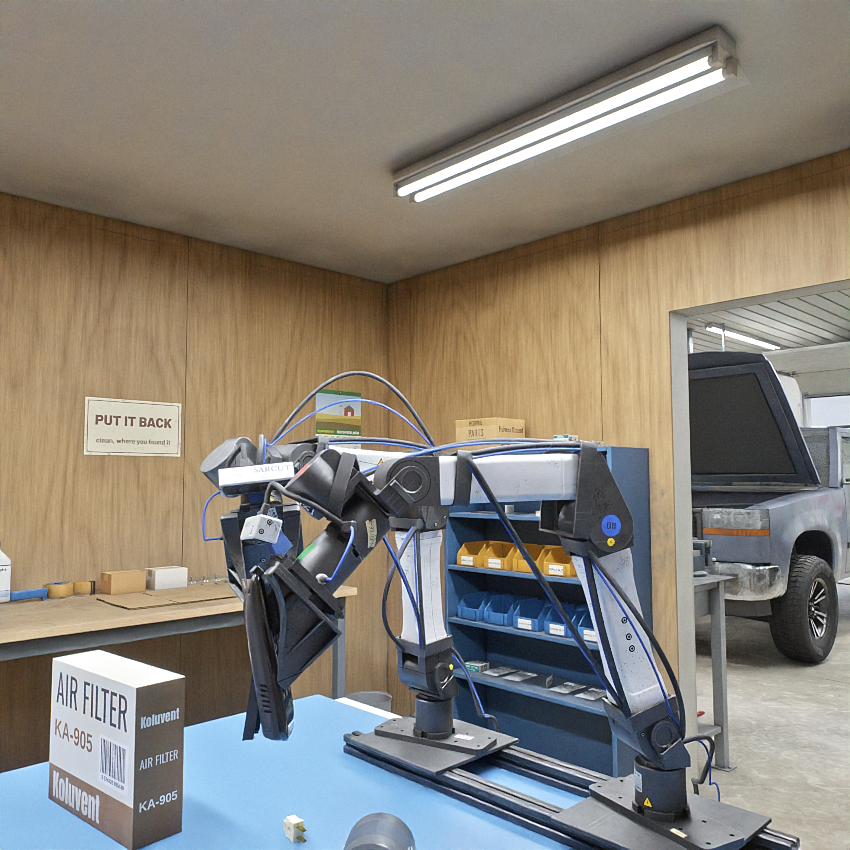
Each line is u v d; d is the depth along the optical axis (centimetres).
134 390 322.3
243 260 362.8
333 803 105.8
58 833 96.9
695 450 665.7
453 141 247.6
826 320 1040.4
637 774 92.9
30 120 232.7
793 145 251.0
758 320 1039.6
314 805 105.2
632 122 219.2
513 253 359.8
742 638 641.9
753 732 403.0
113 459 314.6
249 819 100.9
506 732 347.3
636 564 291.2
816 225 259.7
